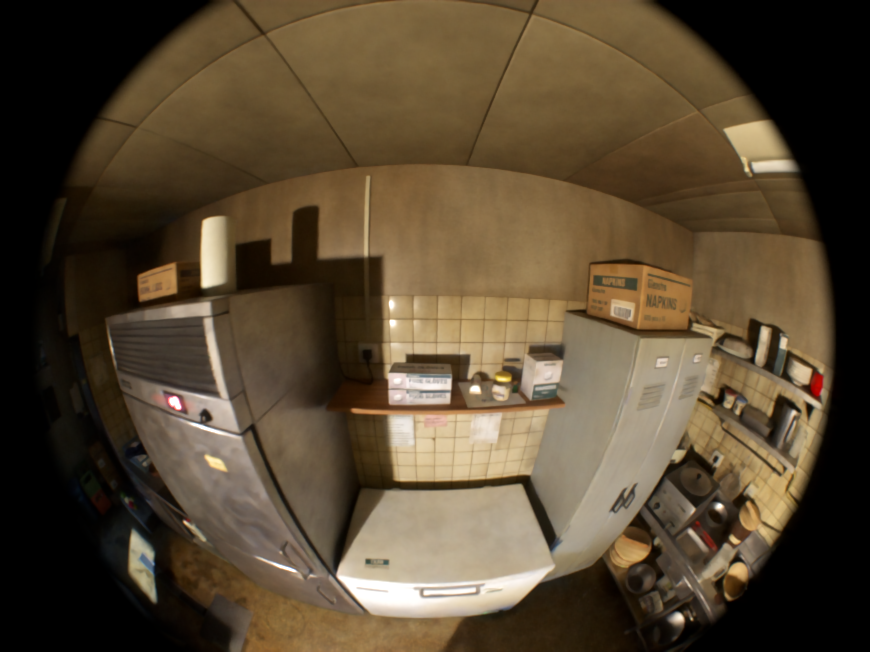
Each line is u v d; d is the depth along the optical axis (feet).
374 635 2.145
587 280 3.222
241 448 1.266
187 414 1.197
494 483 4.138
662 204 2.446
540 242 3.080
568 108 1.235
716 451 2.138
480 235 3.050
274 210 2.831
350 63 0.872
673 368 1.890
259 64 0.583
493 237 3.059
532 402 2.804
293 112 1.296
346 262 3.087
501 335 3.395
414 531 2.858
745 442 1.472
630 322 2.170
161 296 1.441
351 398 2.881
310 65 0.789
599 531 2.672
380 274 3.145
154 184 1.241
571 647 1.300
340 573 2.012
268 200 2.781
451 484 4.102
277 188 2.745
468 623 2.528
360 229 2.984
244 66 0.530
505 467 4.032
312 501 2.075
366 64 0.912
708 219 2.046
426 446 3.838
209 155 1.408
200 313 1.028
